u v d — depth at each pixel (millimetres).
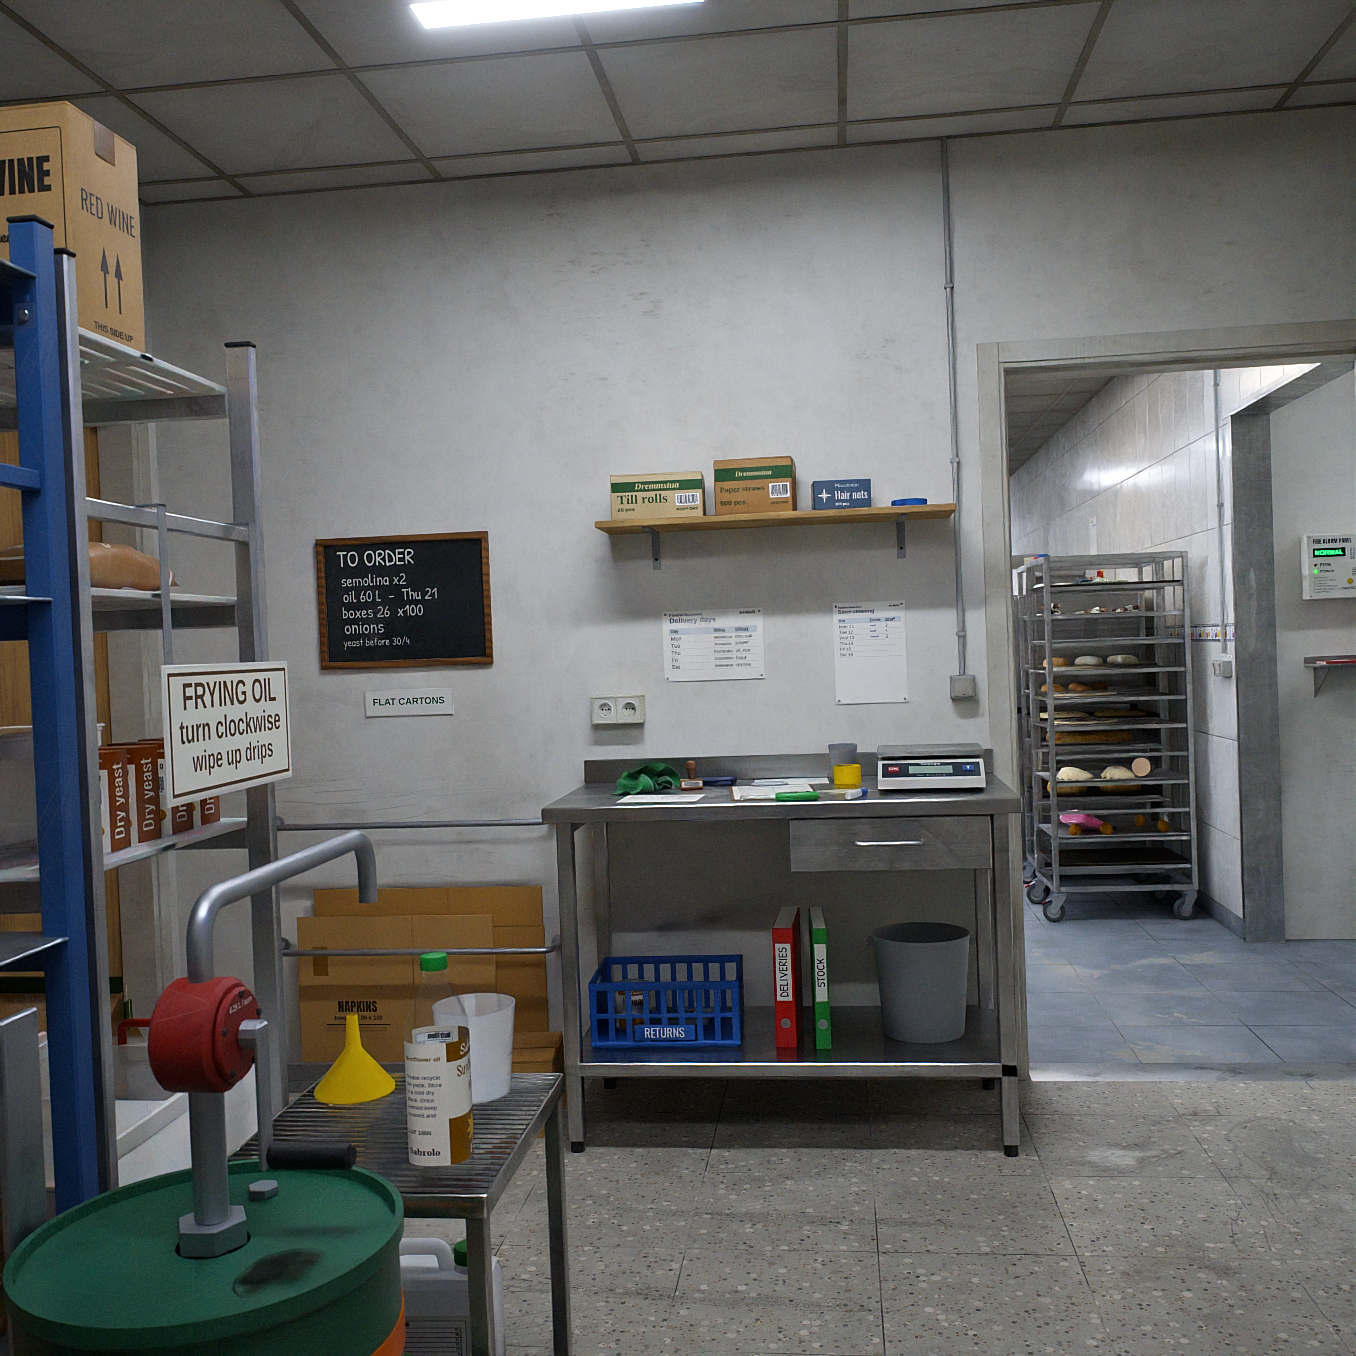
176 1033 1261
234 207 4049
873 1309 2549
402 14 2932
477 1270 1610
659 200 3889
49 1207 1556
